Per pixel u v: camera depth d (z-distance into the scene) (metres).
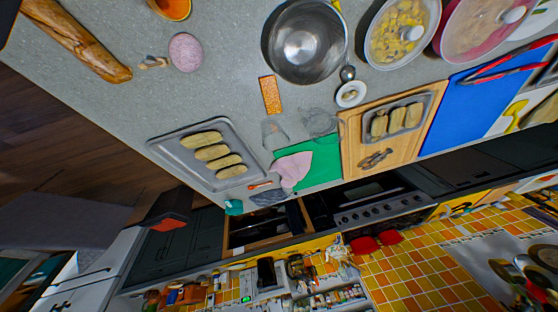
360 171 0.743
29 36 0.278
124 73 0.320
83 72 0.325
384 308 1.429
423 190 1.557
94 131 1.285
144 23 0.293
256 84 0.405
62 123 1.200
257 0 0.300
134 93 0.368
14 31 0.271
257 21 0.321
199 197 2.139
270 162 0.615
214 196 0.699
